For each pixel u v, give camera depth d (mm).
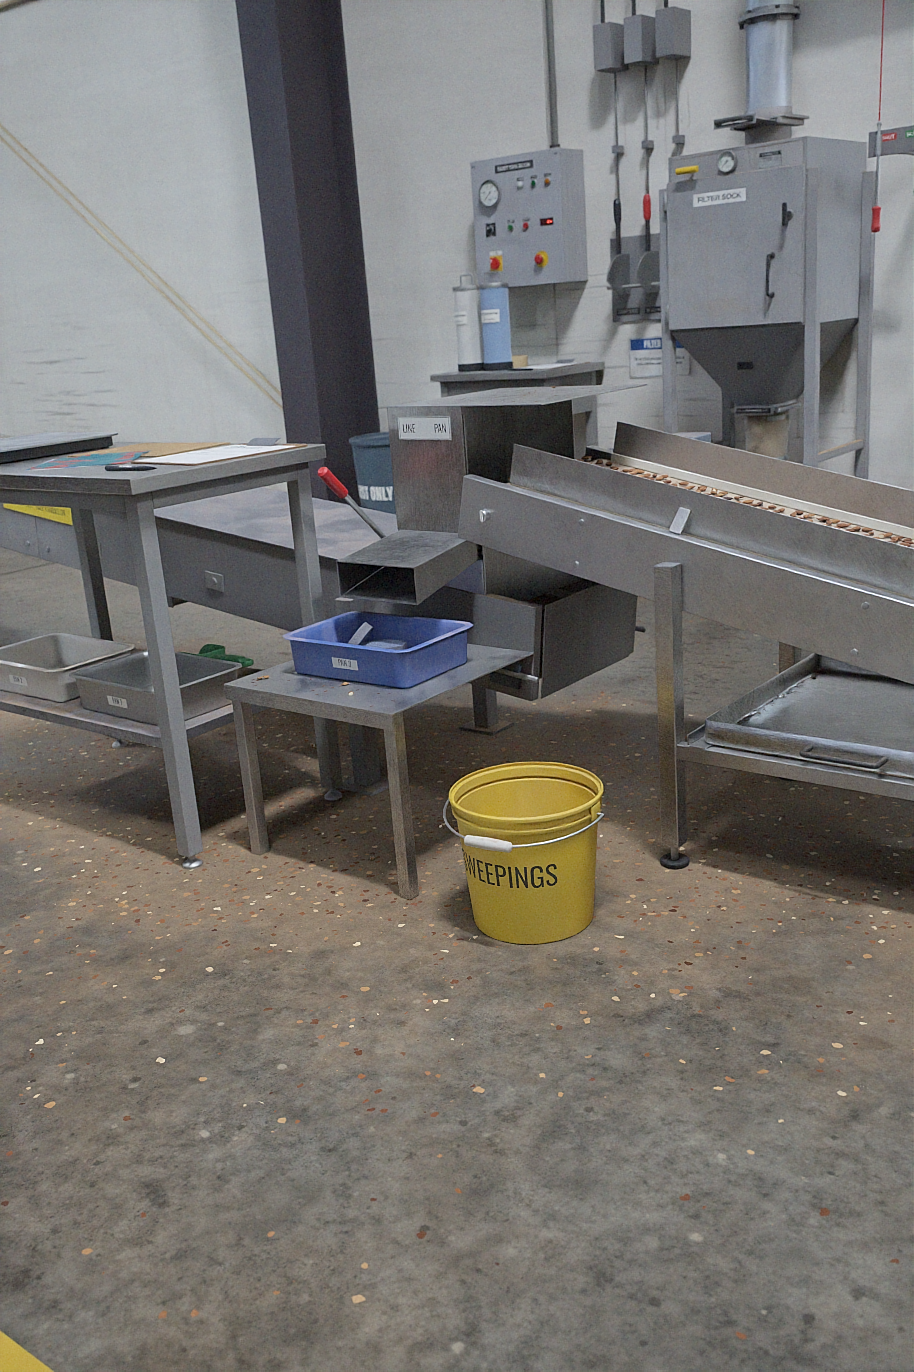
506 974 2235
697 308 4598
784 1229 1591
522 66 5413
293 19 5834
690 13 4904
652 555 2474
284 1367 1443
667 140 5104
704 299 4573
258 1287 1563
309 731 3635
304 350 6043
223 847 2874
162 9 6601
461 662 2704
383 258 6152
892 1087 1850
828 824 2750
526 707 3700
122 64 6890
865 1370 1383
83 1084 2010
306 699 2556
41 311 7927
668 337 4722
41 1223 1707
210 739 3633
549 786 2491
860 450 4878
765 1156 1724
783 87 4445
